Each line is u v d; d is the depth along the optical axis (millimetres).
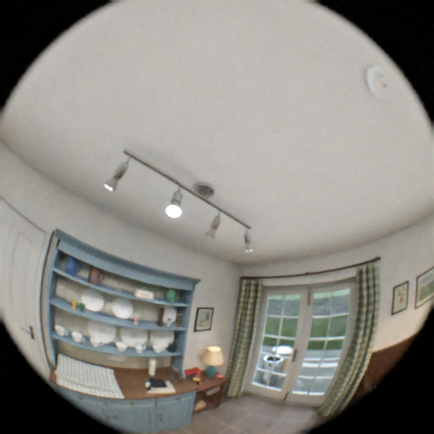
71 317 534
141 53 159
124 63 173
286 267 1734
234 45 154
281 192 592
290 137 356
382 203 445
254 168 501
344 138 284
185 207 826
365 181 387
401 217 455
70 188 773
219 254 1776
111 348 591
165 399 399
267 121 329
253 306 1708
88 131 362
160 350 826
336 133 284
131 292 977
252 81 235
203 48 167
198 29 116
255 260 1893
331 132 289
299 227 863
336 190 496
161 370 793
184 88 269
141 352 722
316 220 752
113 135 400
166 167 550
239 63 197
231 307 1820
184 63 204
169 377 703
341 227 779
